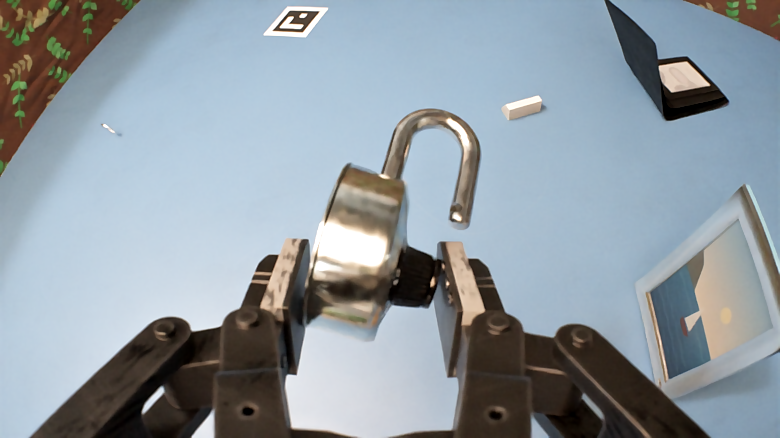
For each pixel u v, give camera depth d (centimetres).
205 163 45.9
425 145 43.3
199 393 8.7
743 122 40.7
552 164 40.5
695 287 25.8
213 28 60.8
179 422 8.5
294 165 44.0
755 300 19.8
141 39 64.2
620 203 37.5
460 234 38.0
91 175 48.2
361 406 31.4
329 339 34.5
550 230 37.1
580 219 37.2
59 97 60.8
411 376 32.3
